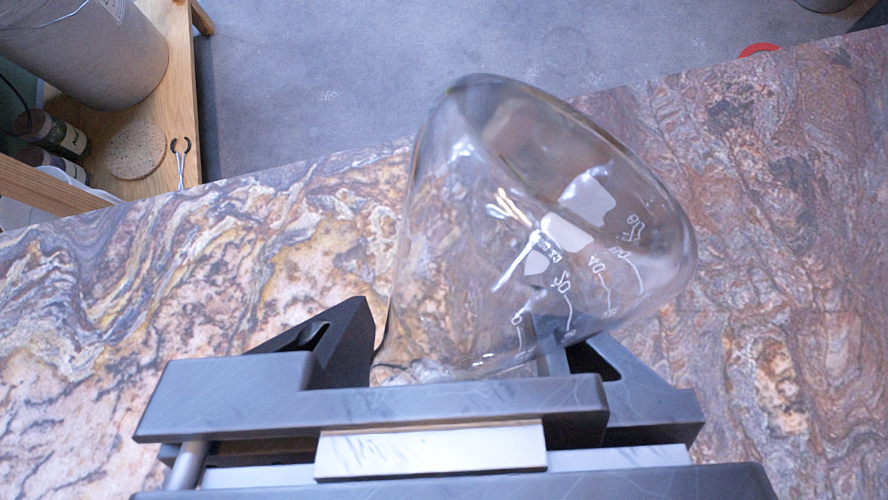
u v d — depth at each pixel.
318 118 1.259
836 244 0.270
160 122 1.144
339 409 0.087
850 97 0.293
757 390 0.254
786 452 0.245
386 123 1.238
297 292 0.290
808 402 0.250
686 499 0.071
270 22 1.358
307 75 1.299
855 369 0.252
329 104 1.268
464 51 1.276
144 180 1.105
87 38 0.971
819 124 0.290
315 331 0.124
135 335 0.292
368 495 0.075
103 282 0.303
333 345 0.112
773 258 0.271
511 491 0.074
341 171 0.310
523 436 0.082
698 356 0.261
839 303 0.262
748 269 0.271
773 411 0.250
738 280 0.270
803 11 1.222
